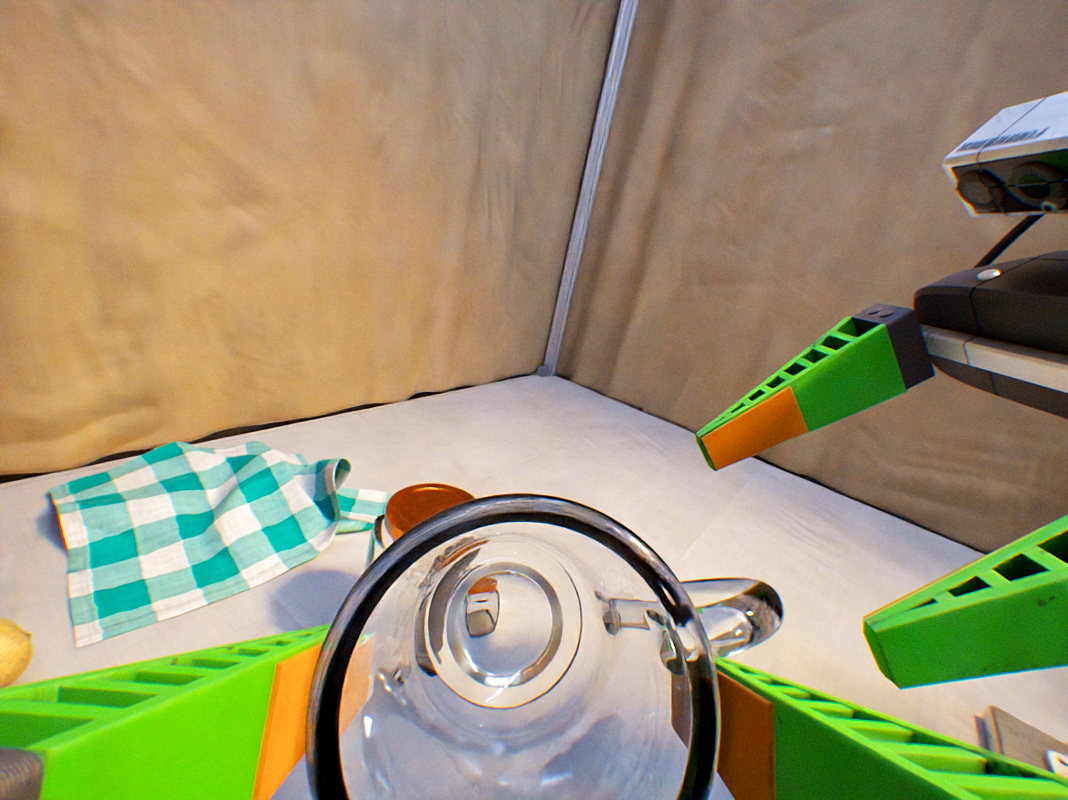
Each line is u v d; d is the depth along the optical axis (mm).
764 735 83
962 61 576
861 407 200
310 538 400
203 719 64
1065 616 94
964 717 373
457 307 740
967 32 571
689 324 821
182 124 414
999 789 53
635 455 701
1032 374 153
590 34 750
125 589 327
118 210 399
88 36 353
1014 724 357
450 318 735
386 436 603
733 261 761
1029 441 596
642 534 517
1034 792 53
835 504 684
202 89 420
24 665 255
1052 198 140
